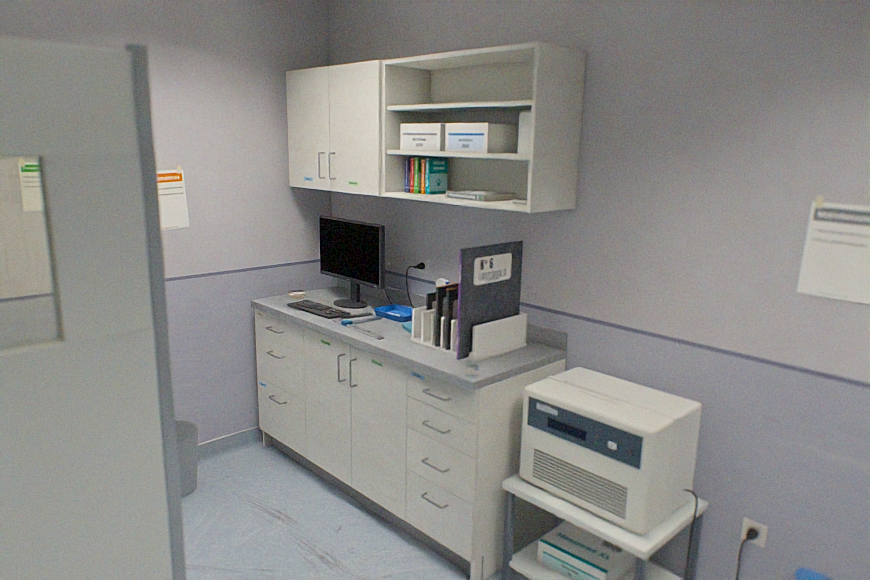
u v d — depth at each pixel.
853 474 2.119
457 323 2.636
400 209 3.540
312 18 3.692
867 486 2.095
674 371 2.516
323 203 3.957
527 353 2.811
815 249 2.103
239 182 3.559
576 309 2.803
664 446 2.218
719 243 2.323
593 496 2.344
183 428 3.456
